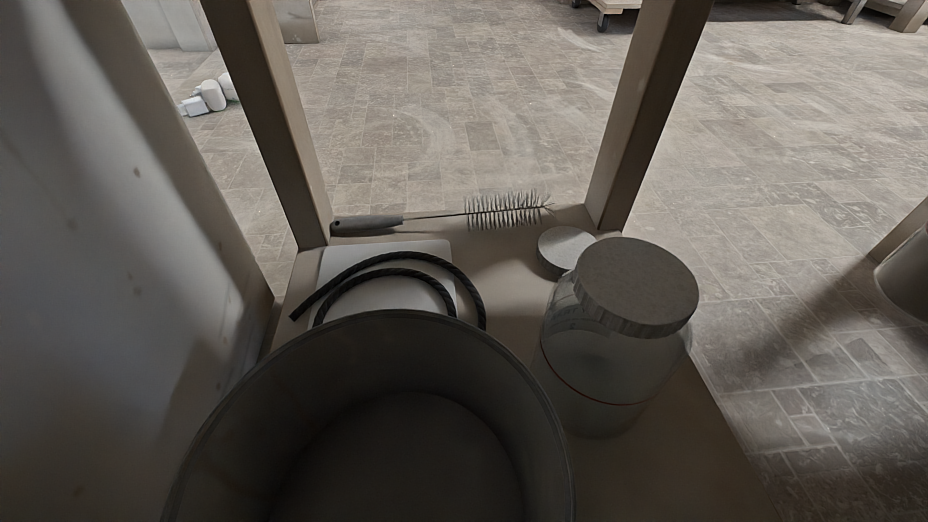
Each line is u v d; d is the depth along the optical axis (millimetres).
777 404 611
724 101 1370
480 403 388
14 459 267
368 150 1110
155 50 1629
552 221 631
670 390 434
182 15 1528
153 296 409
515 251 582
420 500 353
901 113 1325
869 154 1137
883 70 1597
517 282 540
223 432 287
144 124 411
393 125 1214
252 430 316
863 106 1359
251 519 318
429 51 1669
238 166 1045
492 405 373
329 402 386
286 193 512
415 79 1461
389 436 392
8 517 261
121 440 357
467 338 342
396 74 1491
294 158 478
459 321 337
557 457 274
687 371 451
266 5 403
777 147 1156
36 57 300
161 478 404
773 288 776
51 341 298
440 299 511
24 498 272
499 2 2234
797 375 651
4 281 268
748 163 1093
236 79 408
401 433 394
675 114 1295
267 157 474
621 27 1943
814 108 1342
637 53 473
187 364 457
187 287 466
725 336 696
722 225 907
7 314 268
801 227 906
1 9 277
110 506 341
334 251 569
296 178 498
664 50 432
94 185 345
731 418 595
